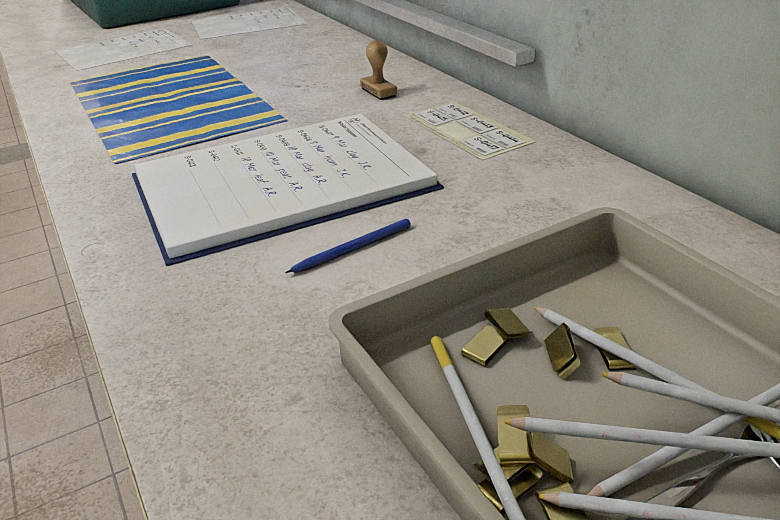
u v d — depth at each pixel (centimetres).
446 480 38.7
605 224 59.2
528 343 51.0
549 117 87.2
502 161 77.5
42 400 172.9
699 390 44.3
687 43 66.0
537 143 81.1
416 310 52.1
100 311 57.1
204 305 57.2
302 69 107.5
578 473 41.1
